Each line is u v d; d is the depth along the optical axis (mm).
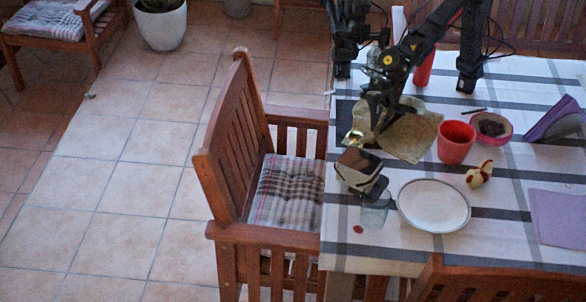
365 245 1435
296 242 1619
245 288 2244
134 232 2432
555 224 1498
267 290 2240
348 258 1416
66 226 2446
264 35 3611
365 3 1629
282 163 2065
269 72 3318
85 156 2764
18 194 2953
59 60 3845
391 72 1511
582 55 3542
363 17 1678
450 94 1907
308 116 2031
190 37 3571
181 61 3375
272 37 3597
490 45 2634
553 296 1331
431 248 1433
